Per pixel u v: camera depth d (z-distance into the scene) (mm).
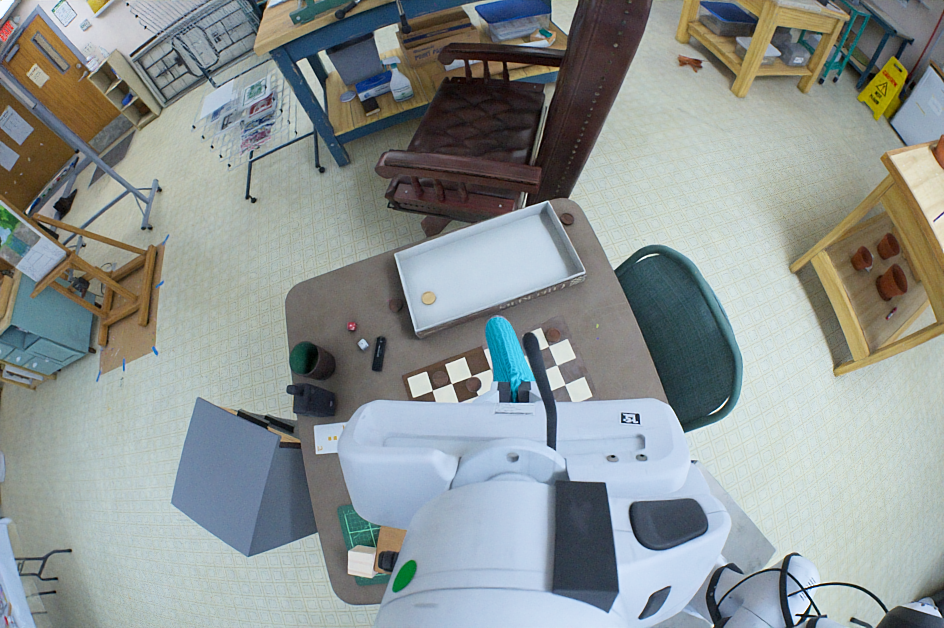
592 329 717
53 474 1729
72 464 1716
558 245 793
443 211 1232
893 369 932
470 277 807
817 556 795
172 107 3083
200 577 1313
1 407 2239
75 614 1259
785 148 1504
